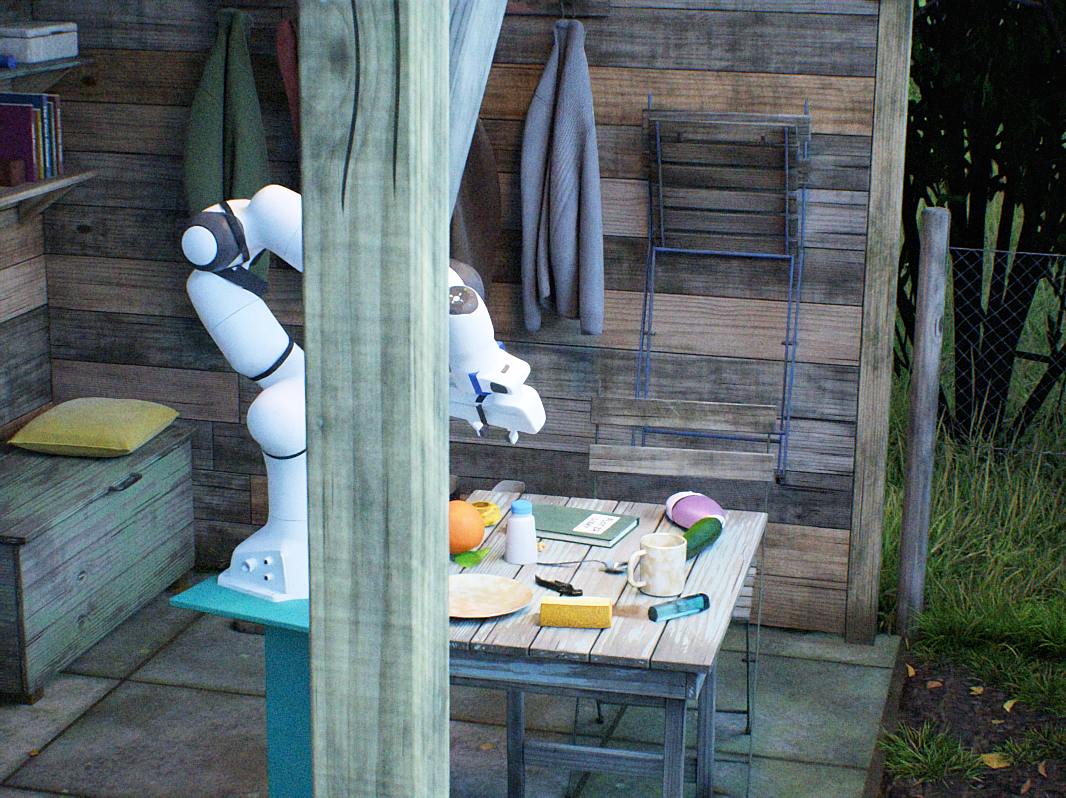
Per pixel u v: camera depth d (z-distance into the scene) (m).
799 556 5.147
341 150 1.220
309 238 1.240
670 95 4.926
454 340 3.316
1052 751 4.556
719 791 4.333
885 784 4.389
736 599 3.502
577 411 5.198
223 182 5.134
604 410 4.439
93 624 4.991
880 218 4.872
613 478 5.222
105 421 5.168
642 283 5.068
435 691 1.344
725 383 5.077
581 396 5.185
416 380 1.250
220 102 5.086
